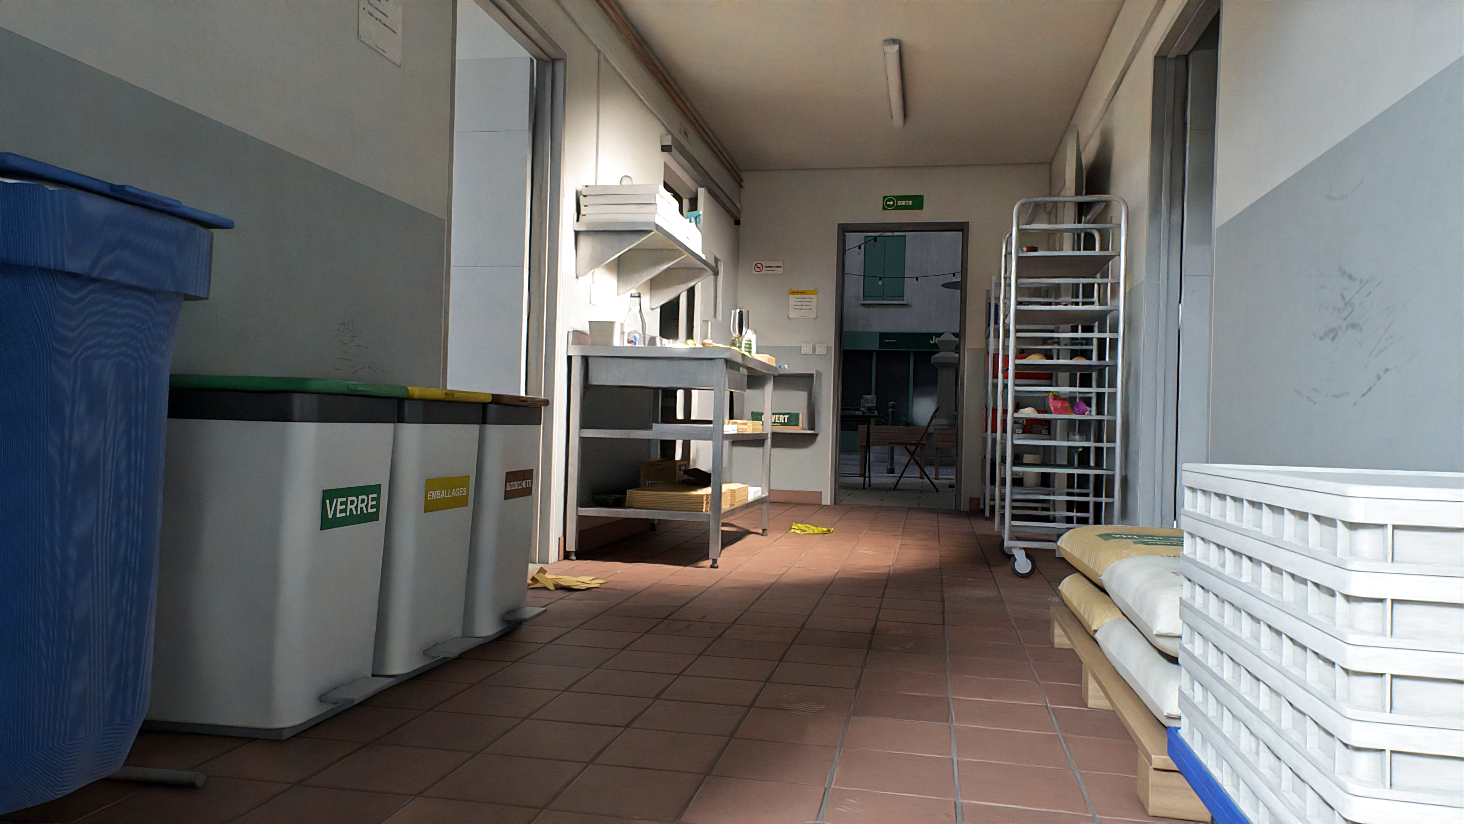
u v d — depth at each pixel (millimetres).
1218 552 1295
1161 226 3827
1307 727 964
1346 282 1986
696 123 6236
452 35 3114
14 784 1306
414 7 2890
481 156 4037
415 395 2127
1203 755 1335
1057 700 2197
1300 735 1003
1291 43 2348
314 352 2462
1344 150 2020
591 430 4143
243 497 1782
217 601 1795
